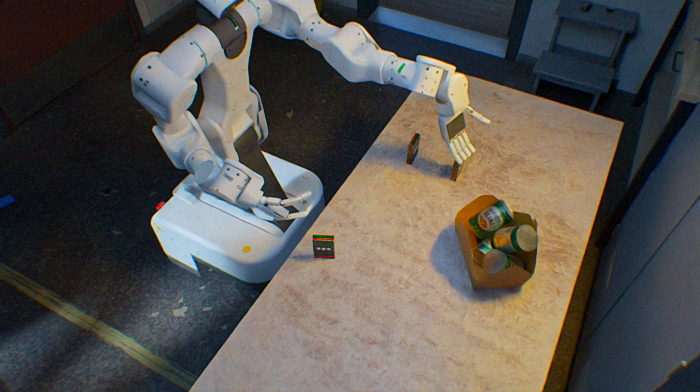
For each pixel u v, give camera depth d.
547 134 1.814
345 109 2.987
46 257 2.331
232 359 1.287
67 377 1.972
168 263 2.306
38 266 2.300
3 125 2.808
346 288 1.417
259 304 1.386
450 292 1.407
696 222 1.186
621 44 2.904
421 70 1.367
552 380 1.953
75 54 3.050
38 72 2.881
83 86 3.142
